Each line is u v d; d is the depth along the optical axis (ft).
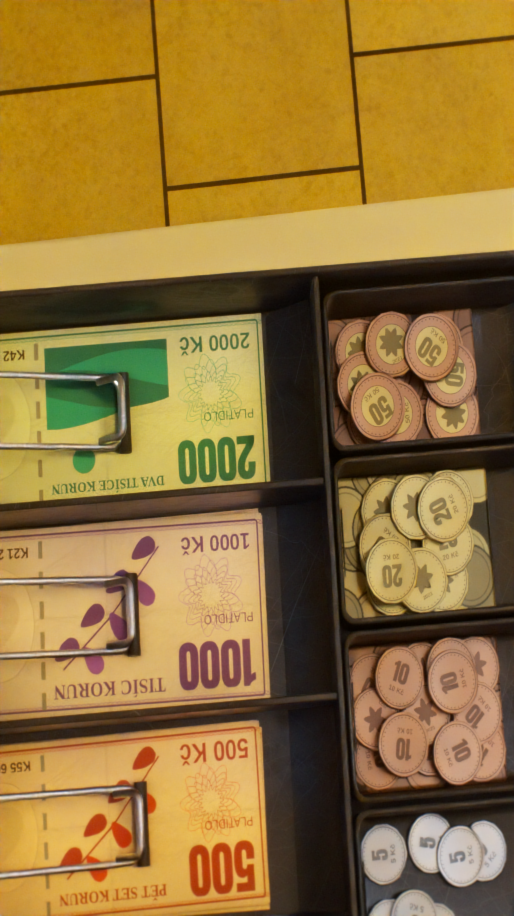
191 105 5.843
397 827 2.551
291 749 2.578
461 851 2.529
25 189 5.787
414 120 5.847
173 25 5.887
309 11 5.903
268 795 2.568
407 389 2.618
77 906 2.528
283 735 2.582
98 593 2.603
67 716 2.430
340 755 2.444
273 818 2.563
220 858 2.543
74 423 2.643
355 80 5.866
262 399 2.654
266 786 2.570
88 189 5.790
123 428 2.576
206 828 2.550
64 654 2.525
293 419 2.646
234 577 2.610
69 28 5.880
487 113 5.855
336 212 2.723
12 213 5.773
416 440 2.520
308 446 2.620
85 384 2.653
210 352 2.664
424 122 5.846
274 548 2.627
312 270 2.517
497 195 2.731
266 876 2.540
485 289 2.591
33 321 2.633
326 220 2.720
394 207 2.725
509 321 2.667
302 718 2.579
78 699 2.578
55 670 2.584
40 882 2.533
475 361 2.664
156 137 5.823
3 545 2.613
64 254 2.705
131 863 2.516
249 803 2.557
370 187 5.807
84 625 2.595
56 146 5.813
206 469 2.636
